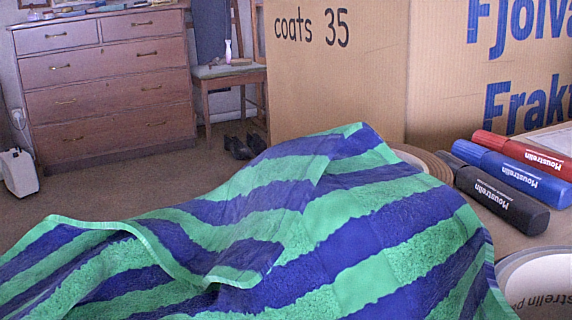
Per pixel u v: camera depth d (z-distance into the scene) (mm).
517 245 270
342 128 263
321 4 740
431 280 204
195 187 2140
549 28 667
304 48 832
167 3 2328
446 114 622
